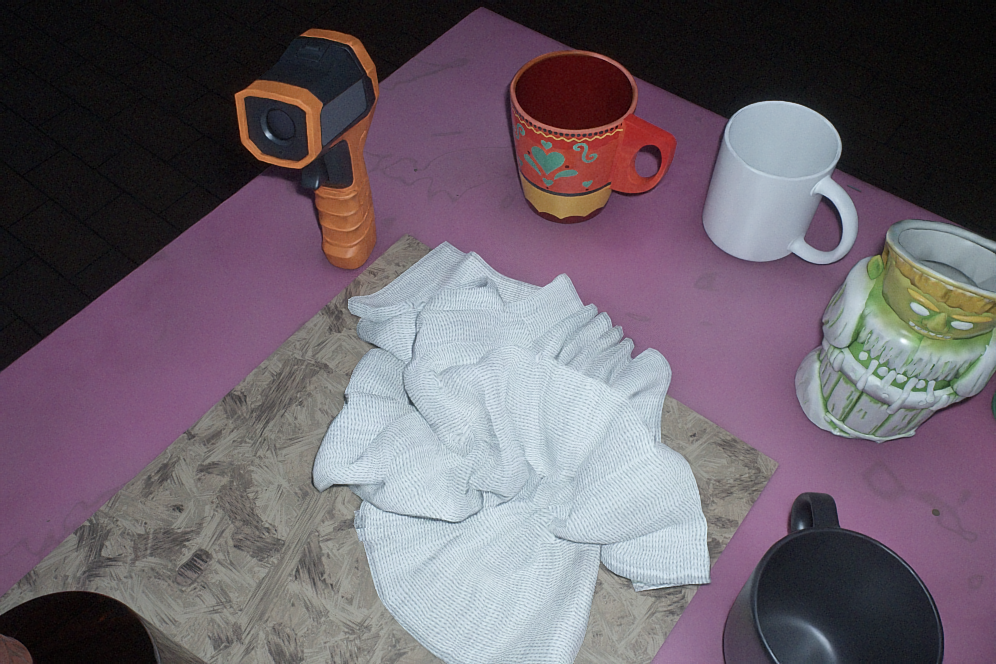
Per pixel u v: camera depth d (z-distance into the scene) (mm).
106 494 537
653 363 547
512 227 662
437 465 506
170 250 657
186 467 545
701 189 680
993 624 476
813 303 611
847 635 457
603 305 615
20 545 518
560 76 635
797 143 619
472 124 734
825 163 597
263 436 557
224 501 530
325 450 502
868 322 464
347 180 570
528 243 652
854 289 471
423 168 703
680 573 473
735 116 592
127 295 632
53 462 551
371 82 542
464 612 473
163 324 615
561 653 436
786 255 631
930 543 505
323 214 602
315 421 562
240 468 543
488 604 477
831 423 542
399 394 546
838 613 459
